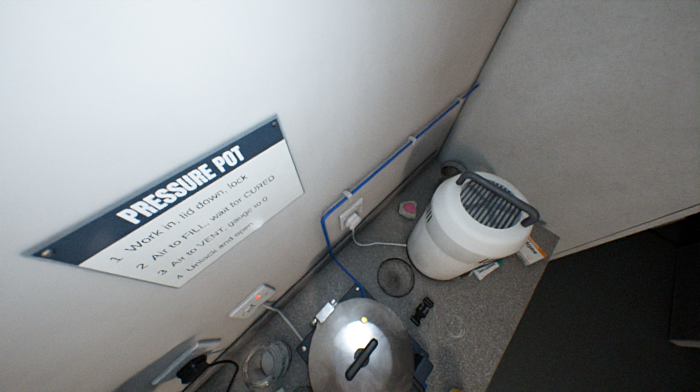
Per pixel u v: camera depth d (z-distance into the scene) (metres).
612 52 0.472
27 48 0.102
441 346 0.590
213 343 0.446
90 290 0.195
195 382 0.504
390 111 0.403
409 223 0.788
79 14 0.106
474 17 0.418
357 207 0.586
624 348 1.322
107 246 0.180
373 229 0.775
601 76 0.504
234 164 0.221
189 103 0.163
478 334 0.605
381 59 0.293
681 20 0.395
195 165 0.192
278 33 0.178
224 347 0.525
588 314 1.420
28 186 0.129
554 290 1.498
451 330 0.610
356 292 0.645
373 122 0.382
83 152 0.137
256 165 0.243
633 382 1.236
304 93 0.235
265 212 0.308
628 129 0.526
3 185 0.122
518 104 0.655
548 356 1.301
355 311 0.468
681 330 1.315
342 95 0.281
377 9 0.237
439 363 0.570
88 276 0.187
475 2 0.385
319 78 0.237
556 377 1.248
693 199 0.521
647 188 0.567
